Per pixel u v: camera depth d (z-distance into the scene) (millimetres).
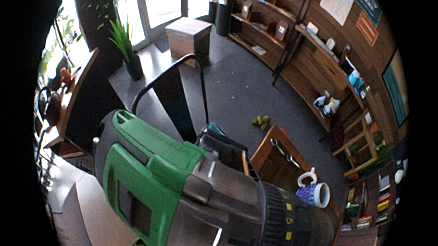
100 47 991
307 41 1265
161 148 52
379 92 429
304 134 1397
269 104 1520
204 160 61
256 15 1598
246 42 1923
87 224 467
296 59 1592
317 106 1279
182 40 1369
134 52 1279
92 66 396
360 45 516
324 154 1304
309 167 408
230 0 1591
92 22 587
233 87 1560
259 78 1720
